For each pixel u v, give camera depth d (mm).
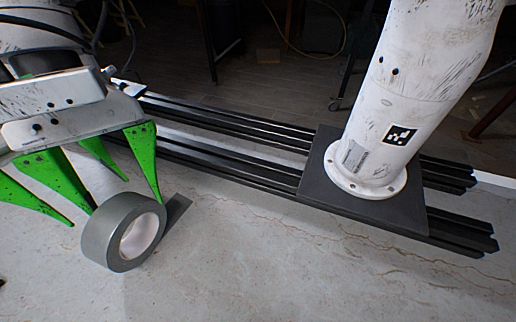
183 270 295
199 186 386
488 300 267
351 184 318
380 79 218
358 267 294
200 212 352
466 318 256
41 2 174
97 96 176
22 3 165
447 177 346
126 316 262
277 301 270
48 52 187
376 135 250
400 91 207
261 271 293
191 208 357
